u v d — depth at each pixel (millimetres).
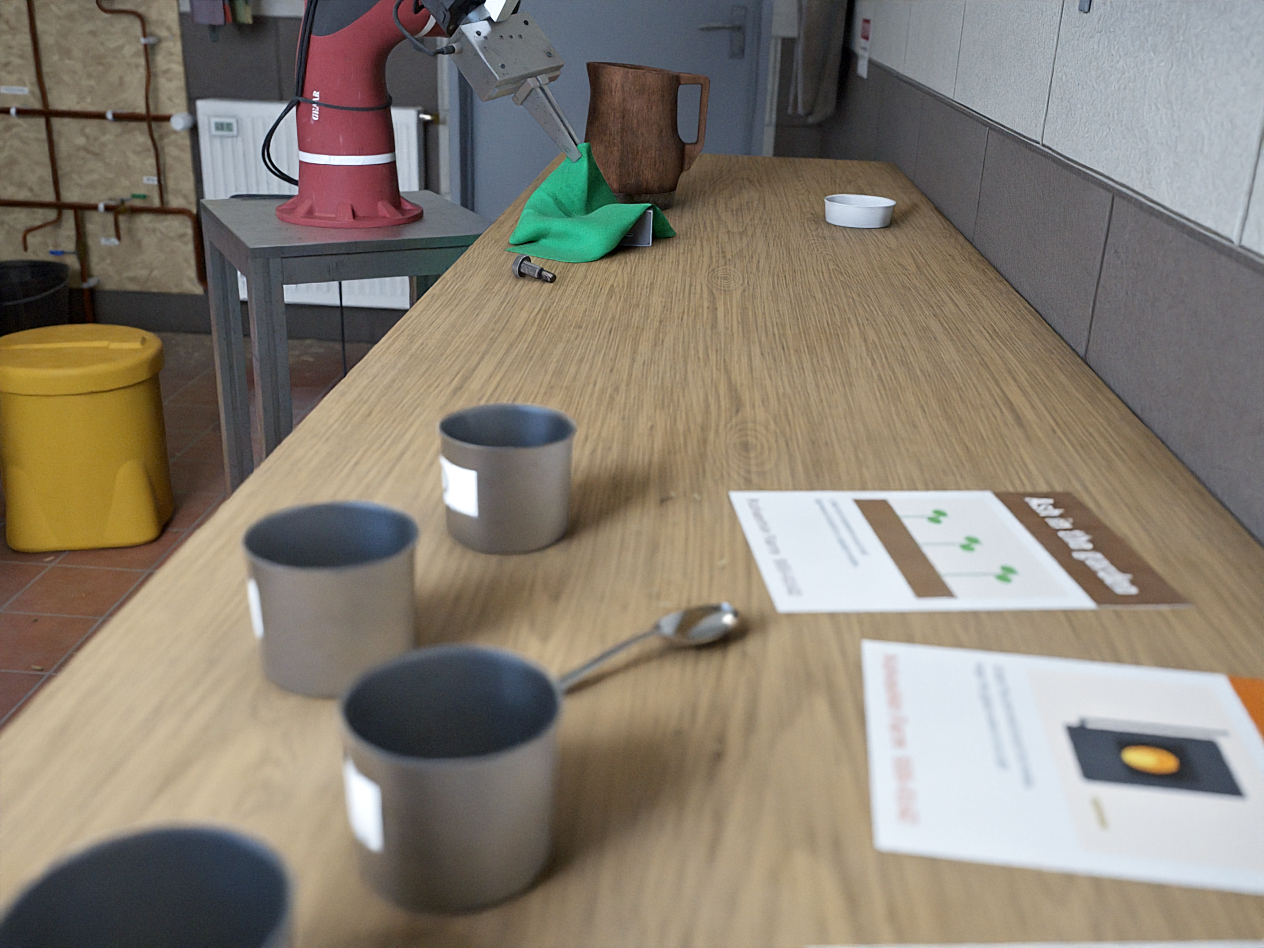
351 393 877
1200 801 465
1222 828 450
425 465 754
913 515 708
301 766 465
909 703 521
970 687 535
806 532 681
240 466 2025
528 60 1400
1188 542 688
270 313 1631
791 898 408
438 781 371
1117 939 395
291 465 746
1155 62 912
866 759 483
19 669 2131
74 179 3913
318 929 387
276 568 485
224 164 3743
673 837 434
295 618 493
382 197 1760
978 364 1004
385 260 1672
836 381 946
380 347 986
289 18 3710
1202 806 462
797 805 454
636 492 726
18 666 2140
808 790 463
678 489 733
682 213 1609
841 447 810
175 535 2652
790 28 3630
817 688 530
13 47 3776
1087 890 417
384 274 1678
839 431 839
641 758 478
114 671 522
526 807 390
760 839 435
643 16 3792
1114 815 455
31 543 2530
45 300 3662
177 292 4028
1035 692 533
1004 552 666
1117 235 973
